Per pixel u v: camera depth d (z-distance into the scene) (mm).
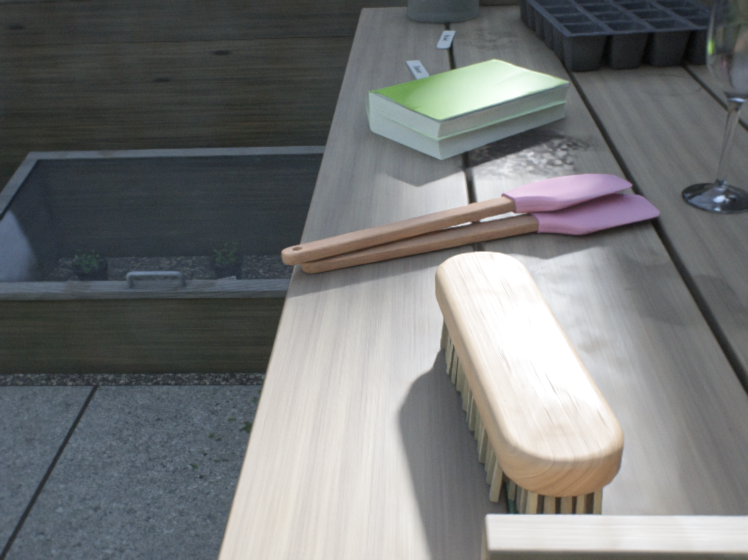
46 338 1930
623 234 644
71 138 2437
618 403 466
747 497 400
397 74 1051
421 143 810
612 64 1025
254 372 1949
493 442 384
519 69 902
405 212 695
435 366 504
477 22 1279
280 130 2391
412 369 502
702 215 667
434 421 459
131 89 2351
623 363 498
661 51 1015
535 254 622
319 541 387
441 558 376
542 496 382
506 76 884
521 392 395
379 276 603
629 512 395
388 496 411
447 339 501
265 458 438
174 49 2287
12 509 1597
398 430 454
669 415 455
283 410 473
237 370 1948
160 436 1767
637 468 420
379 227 626
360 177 765
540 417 379
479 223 647
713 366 492
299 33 2246
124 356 1944
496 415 383
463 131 800
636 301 558
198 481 1643
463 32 1227
